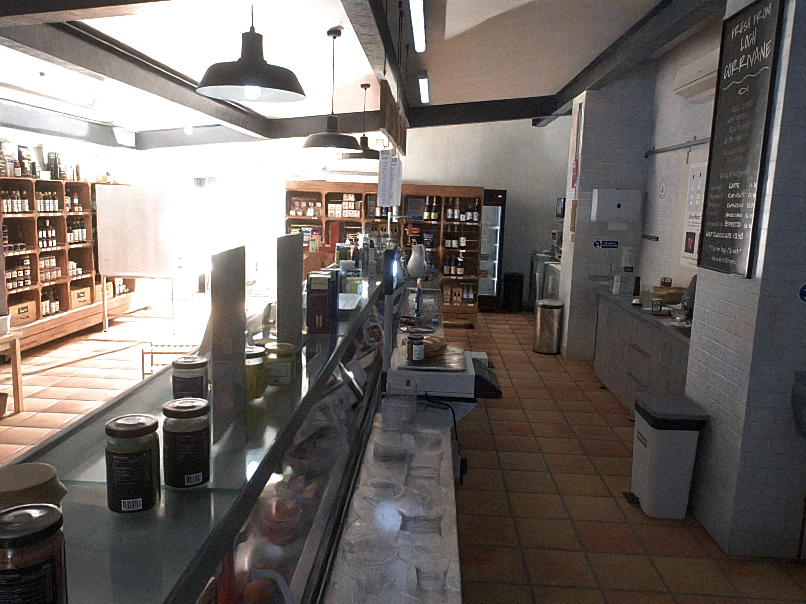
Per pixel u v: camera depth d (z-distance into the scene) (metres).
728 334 3.188
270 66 2.472
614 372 5.254
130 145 8.510
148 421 0.800
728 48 3.295
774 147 2.827
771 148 2.852
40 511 0.569
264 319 2.008
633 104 6.499
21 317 6.114
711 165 3.440
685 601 2.719
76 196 6.991
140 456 0.777
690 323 3.918
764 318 2.920
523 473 3.956
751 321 2.966
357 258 3.476
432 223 8.497
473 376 2.384
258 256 10.378
